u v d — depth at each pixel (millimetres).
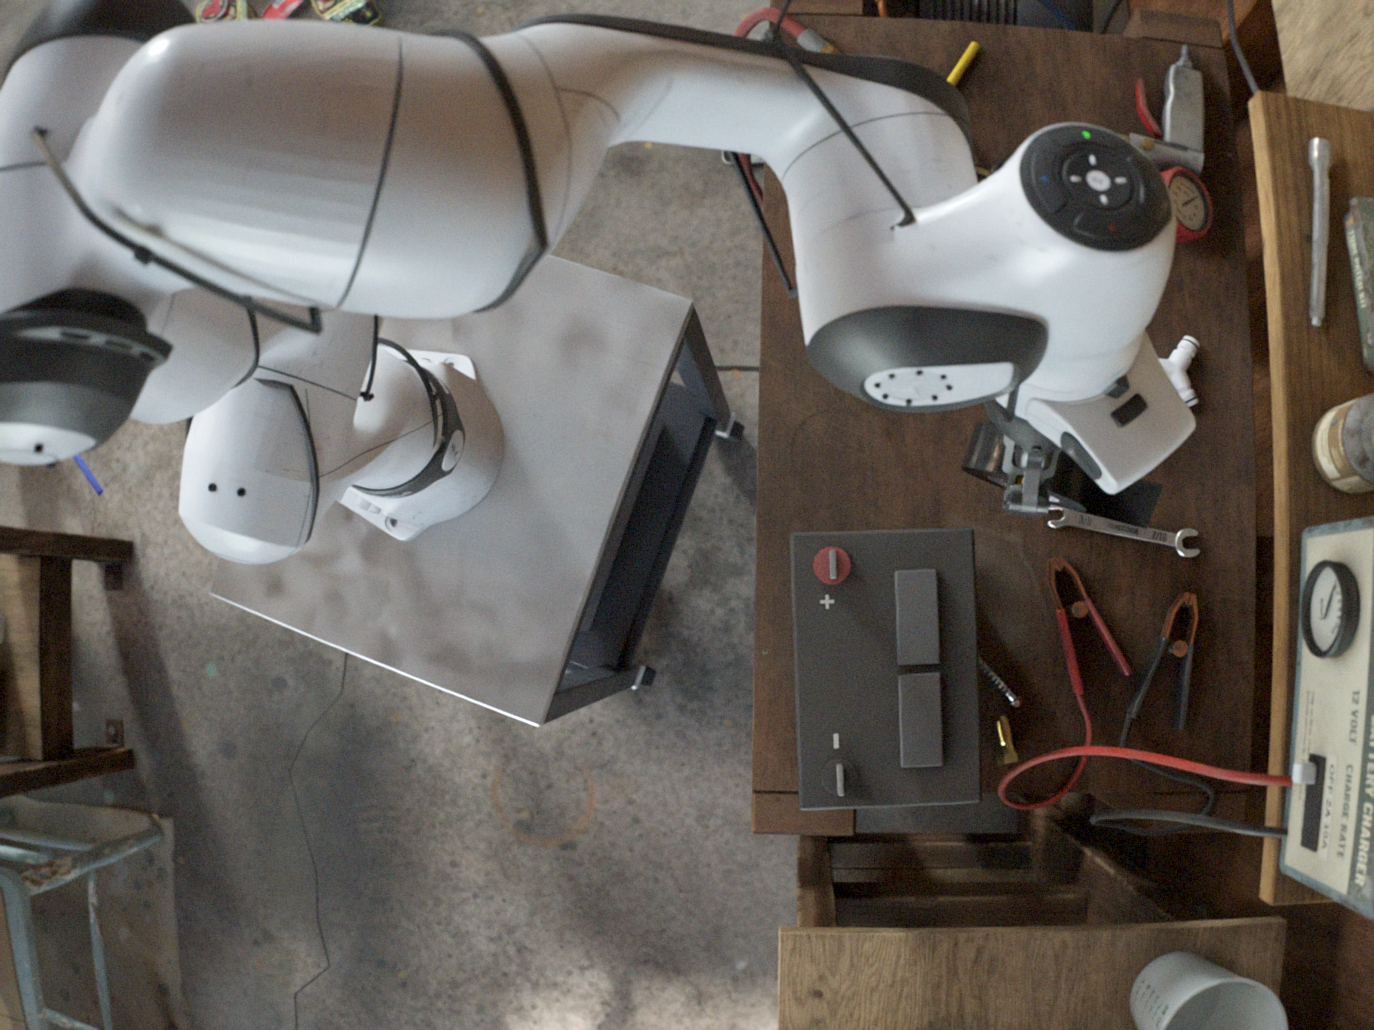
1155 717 935
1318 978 1019
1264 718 1212
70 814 1733
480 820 1735
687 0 1735
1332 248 605
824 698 779
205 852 1735
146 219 312
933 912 1275
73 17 327
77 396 352
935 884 1340
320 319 387
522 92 367
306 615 1034
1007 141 935
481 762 1735
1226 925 915
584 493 1034
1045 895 1280
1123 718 935
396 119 335
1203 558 935
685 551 1735
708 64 453
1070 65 935
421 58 343
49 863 1421
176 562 1735
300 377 657
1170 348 935
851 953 915
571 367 1034
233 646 1735
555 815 1735
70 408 353
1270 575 947
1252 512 935
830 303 490
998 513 935
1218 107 935
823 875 1169
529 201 371
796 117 500
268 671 1735
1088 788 935
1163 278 476
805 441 935
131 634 1735
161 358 380
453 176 349
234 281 351
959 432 935
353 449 737
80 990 1734
